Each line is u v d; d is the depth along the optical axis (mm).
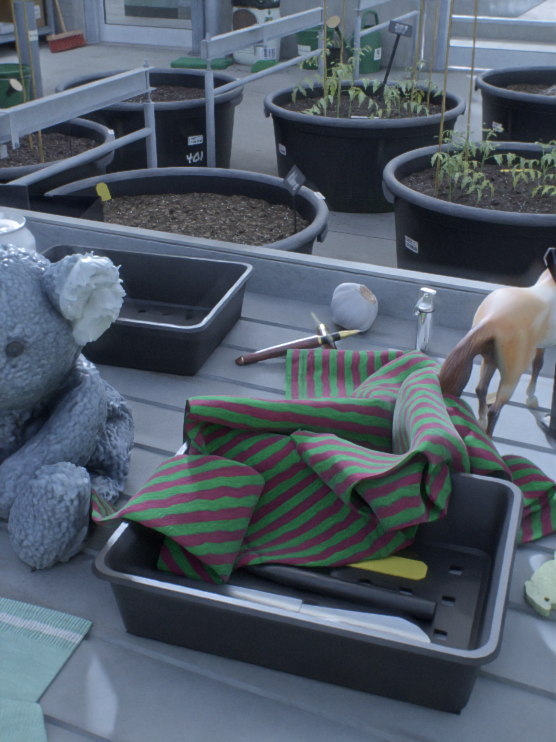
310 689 521
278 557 599
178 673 532
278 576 588
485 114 4207
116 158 3902
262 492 638
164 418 786
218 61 6670
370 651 494
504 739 491
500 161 2887
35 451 635
